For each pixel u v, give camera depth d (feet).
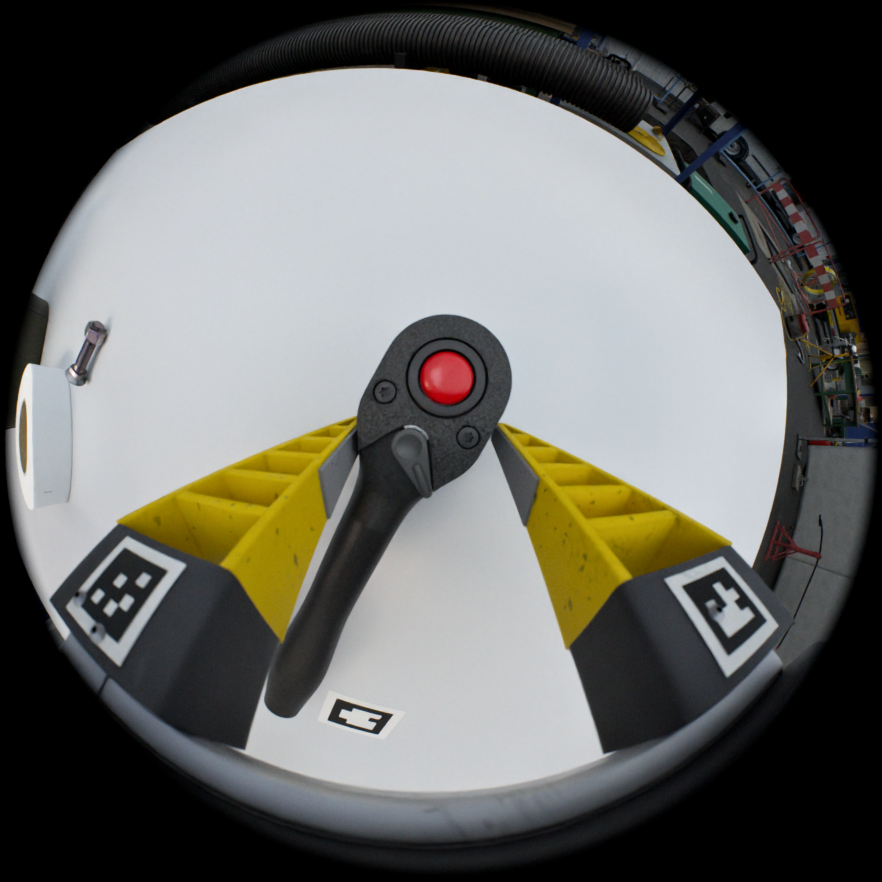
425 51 0.593
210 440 0.372
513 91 0.392
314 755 0.398
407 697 0.412
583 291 0.417
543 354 0.413
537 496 0.201
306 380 0.385
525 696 0.435
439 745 0.425
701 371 0.449
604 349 0.423
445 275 0.397
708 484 0.459
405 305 0.394
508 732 0.439
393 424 0.263
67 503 0.302
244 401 0.376
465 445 0.269
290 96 0.327
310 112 0.346
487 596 0.417
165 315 0.349
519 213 0.404
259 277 0.370
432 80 0.369
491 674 0.424
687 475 0.450
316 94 0.338
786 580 3.514
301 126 0.349
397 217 0.387
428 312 0.397
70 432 0.300
